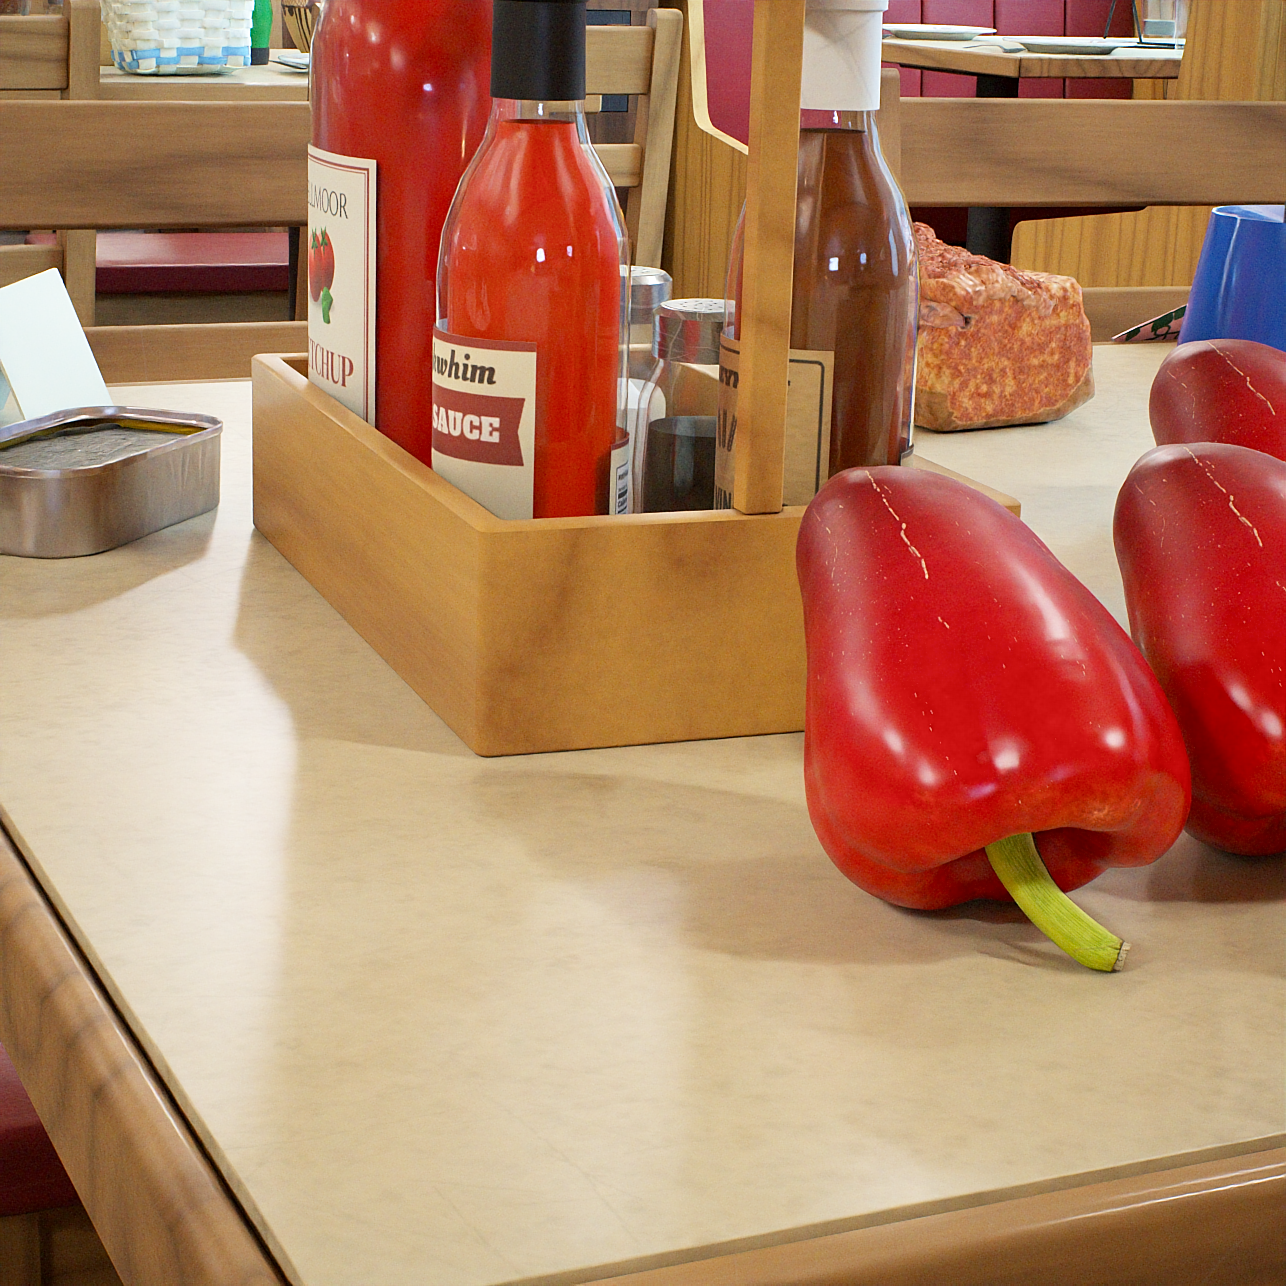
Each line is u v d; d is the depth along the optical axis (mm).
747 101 5446
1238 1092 448
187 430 875
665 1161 416
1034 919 502
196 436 838
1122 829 494
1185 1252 415
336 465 725
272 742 620
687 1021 470
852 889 537
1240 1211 417
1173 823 500
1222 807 538
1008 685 489
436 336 661
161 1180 411
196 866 538
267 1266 385
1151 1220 411
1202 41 3780
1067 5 5730
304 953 495
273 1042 456
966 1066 455
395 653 677
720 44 5401
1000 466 969
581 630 613
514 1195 404
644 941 506
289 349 1504
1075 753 481
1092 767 481
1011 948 508
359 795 585
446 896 526
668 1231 394
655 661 621
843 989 486
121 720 633
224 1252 385
